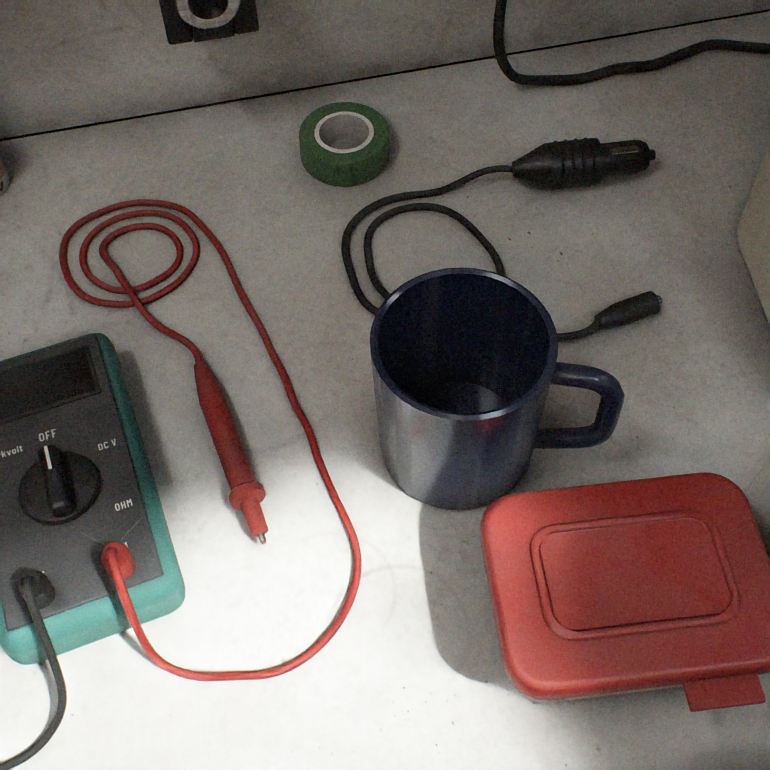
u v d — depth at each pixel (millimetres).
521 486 504
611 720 438
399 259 590
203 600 471
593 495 451
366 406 532
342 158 612
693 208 611
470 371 526
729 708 440
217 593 473
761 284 539
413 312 481
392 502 499
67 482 467
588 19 688
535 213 610
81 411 495
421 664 453
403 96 672
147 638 433
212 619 466
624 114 659
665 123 654
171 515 497
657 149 640
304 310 569
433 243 597
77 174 633
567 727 436
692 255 589
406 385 520
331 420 527
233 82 659
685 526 441
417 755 430
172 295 576
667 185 622
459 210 612
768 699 442
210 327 563
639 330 559
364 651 457
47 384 502
